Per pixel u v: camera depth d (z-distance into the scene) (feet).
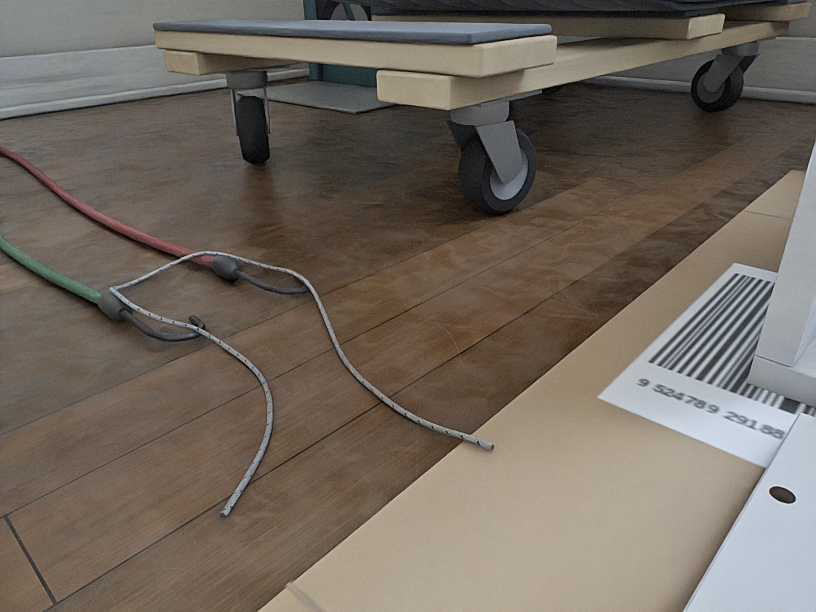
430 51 1.351
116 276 1.451
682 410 0.905
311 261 1.500
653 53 1.977
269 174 2.225
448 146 2.538
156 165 2.387
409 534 0.715
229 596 0.674
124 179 2.217
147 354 1.132
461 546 0.697
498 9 2.193
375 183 2.085
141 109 3.570
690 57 3.495
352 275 1.420
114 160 2.478
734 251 1.428
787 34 3.181
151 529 0.761
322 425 0.934
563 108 3.236
